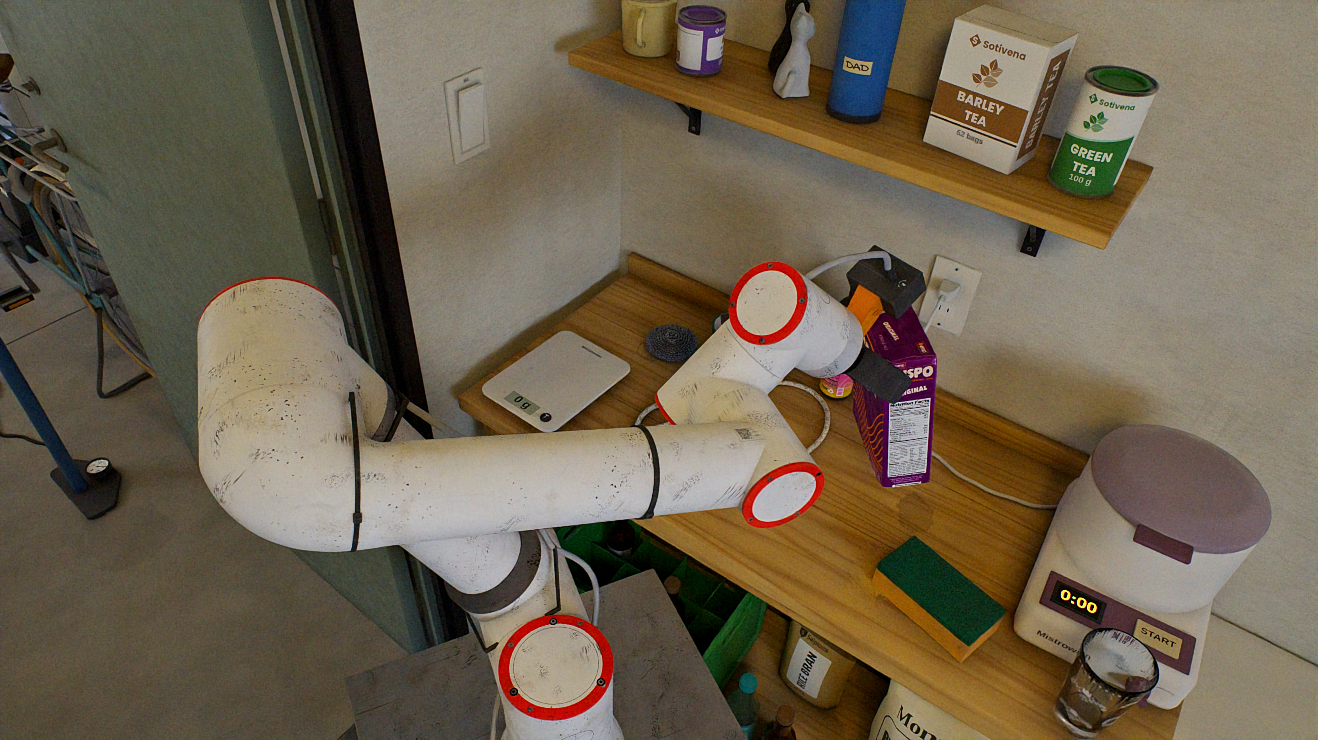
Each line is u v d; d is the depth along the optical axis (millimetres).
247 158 1219
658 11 1198
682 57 1192
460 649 1125
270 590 2114
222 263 1483
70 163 1723
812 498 778
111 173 1603
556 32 1297
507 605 929
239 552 2193
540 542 965
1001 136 1005
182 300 1720
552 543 970
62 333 2799
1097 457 1068
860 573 1184
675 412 835
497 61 1223
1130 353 1199
